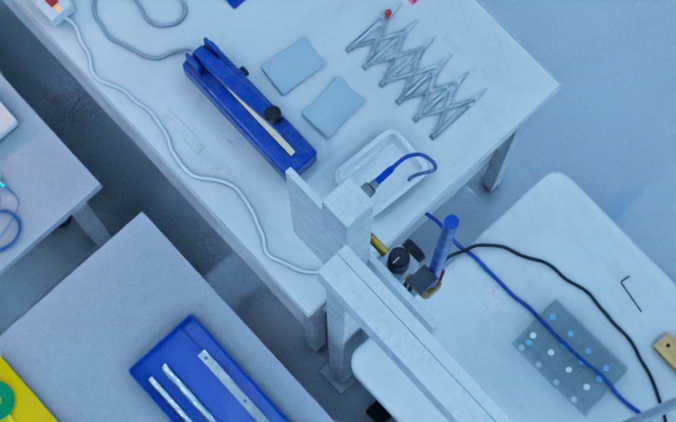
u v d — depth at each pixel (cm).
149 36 307.2
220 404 296.5
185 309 301.2
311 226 257.8
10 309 352.9
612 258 305.2
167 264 303.3
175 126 302.8
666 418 297.0
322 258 276.1
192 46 306.7
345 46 306.5
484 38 306.7
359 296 185.3
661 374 299.6
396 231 297.5
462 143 301.6
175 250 304.0
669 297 303.2
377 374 300.0
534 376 299.7
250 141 298.3
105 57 306.2
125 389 297.5
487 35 306.9
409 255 246.0
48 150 309.0
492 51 306.1
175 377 296.1
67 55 306.4
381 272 233.7
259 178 300.2
